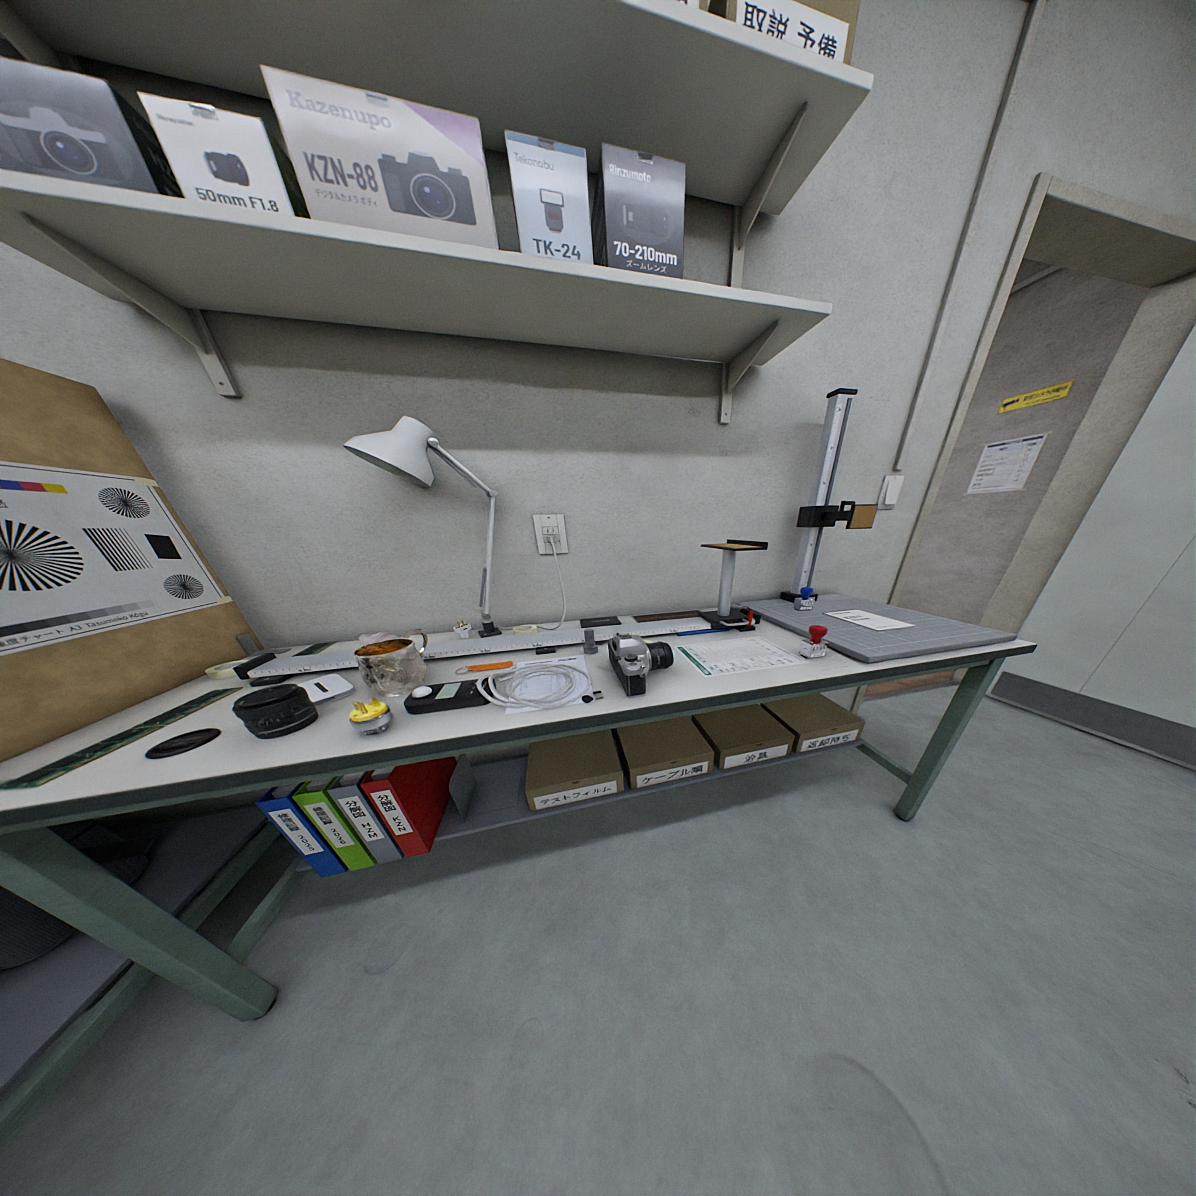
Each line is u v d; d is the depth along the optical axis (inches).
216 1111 18.52
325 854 24.00
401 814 24.13
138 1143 17.60
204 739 15.05
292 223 13.99
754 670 21.02
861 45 21.13
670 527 31.98
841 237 25.30
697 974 23.65
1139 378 40.54
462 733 15.30
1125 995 22.10
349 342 21.17
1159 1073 19.00
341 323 20.72
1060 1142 16.99
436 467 25.20
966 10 21.63
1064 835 33.20
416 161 14.73
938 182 25.32
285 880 25.18
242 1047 20.81
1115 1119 17.60
